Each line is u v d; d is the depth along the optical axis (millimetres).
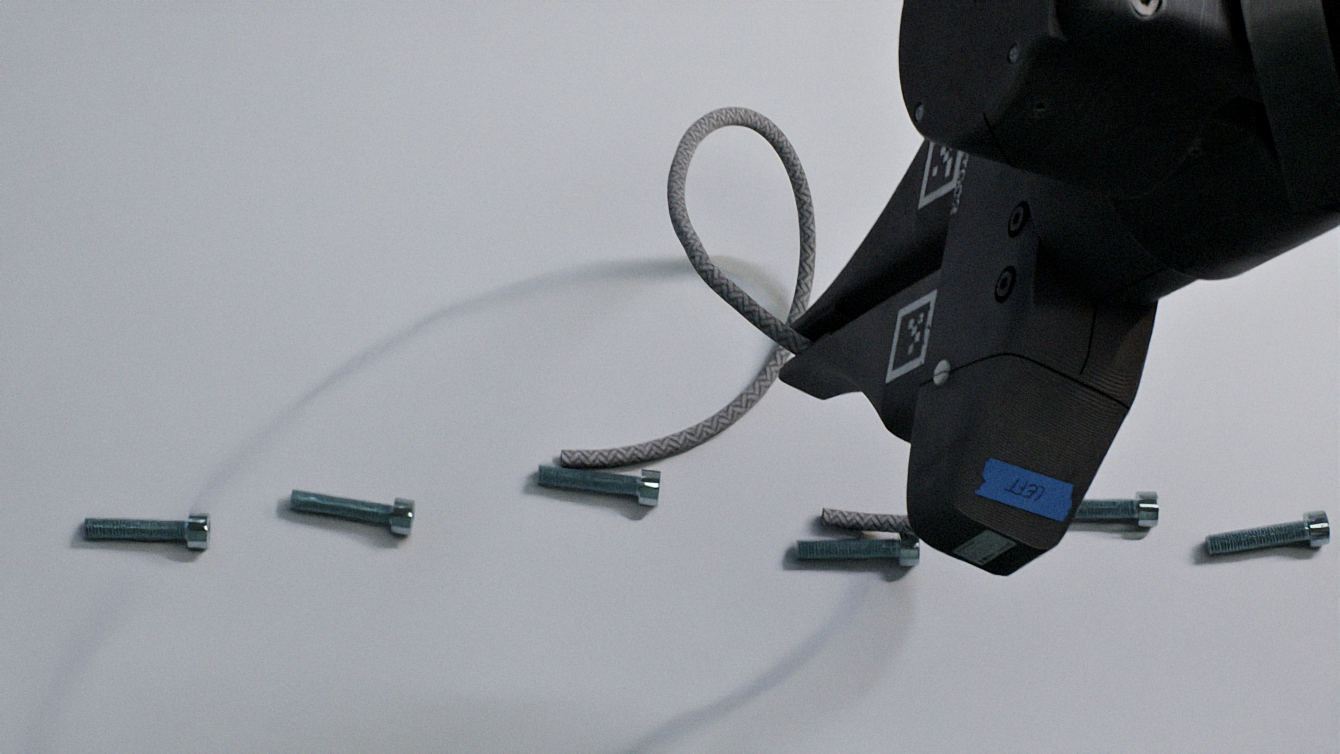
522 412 1072
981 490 820
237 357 1070
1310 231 767
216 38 1097
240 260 1079
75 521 1054
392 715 1044
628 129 1098
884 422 874
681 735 1048
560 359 1077
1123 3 700
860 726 1052
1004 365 814
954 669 1059
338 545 1057
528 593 1057
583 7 1108
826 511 1064
